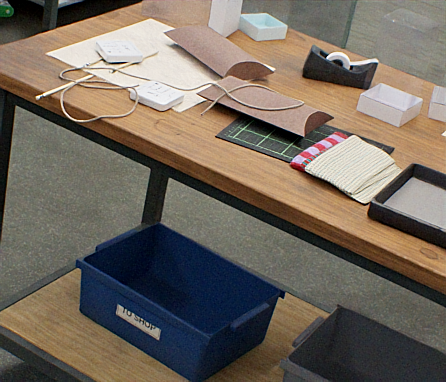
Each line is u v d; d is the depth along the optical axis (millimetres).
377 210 2010
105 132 2209
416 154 2300
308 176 2132
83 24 2624
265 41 2725
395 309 3398
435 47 3734
